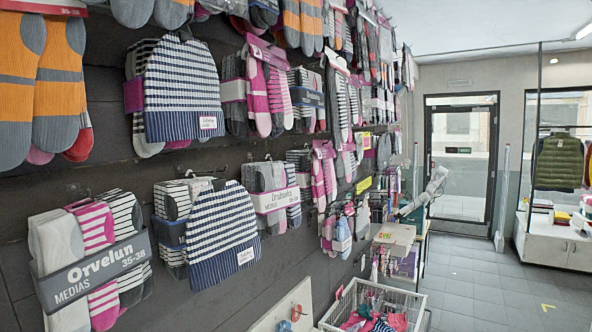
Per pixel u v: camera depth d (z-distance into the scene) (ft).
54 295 1.187
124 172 1.804
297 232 3.934
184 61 1.712
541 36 7.546
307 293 4.150
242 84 2.350
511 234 11.439
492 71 10.910
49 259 1.183
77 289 1.280
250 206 2.127
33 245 1.268
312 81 3.407
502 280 8.757
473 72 11.361
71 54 1.142
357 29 3.621
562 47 8.719
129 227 1.546
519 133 10.705
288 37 2.028
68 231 1.260
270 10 2.408
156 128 1.536
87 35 1.532
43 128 1.069
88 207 1.373
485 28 7.029
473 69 11.338
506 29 7.039
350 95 4.086
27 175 1.315
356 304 6.397
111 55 1.673
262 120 2.429
